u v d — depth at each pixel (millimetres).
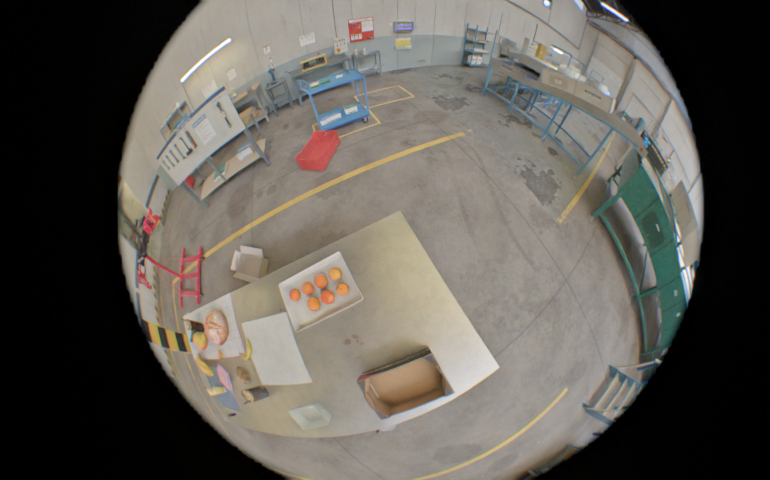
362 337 614
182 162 1027
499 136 2685
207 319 415
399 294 715
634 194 1060
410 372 540
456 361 566
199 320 448
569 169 2434
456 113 2964
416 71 4147
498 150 2492
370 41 3190
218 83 1726
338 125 2502
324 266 756
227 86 1971
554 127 3151
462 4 2855
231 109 1246
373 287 725
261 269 1427
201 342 328
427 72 4129
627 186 1153
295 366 501
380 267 771
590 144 3086
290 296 631
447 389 429
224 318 511
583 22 3050
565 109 4016
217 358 364
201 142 1160
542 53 4858
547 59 5805
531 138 2763
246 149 1983
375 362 561
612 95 5203
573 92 1656
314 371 506
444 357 577
